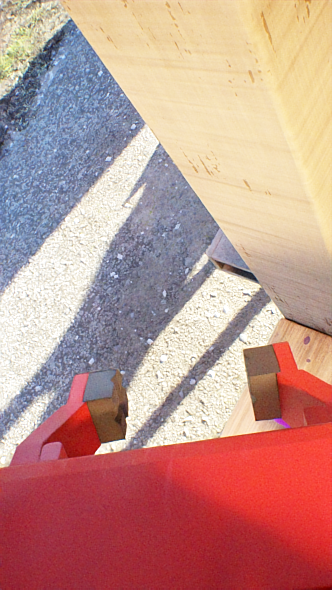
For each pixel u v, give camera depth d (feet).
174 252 5.666
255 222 1.033
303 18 0.605
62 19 8.488
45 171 7.241
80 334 5.848
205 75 0.653
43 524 0.343
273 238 1.065
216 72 0.635
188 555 0.302
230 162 0.843
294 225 0.948
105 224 6.313
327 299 1.264
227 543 0.304
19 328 6.329
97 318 5.821
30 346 6.134
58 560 0.318
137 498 0.346
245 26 0.538
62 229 6.632
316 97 0.700
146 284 5.680
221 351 4.961
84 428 0.500
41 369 5.921
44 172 7.243
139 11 0.602
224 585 0.282
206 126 0.773
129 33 0.653
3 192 7.510
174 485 0.348
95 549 0.319
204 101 0.711
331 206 0.884
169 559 0.303
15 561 0.323
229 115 0.712
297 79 0.643
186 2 0.548
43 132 7.605
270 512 0.315
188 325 5.239
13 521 0.351
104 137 6.928
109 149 6.792
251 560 0.291
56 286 6.305
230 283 5.195
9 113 8.202
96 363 5.593
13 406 5.909
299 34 0.610
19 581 0.311
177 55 0.644
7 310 6.546
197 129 0.796
